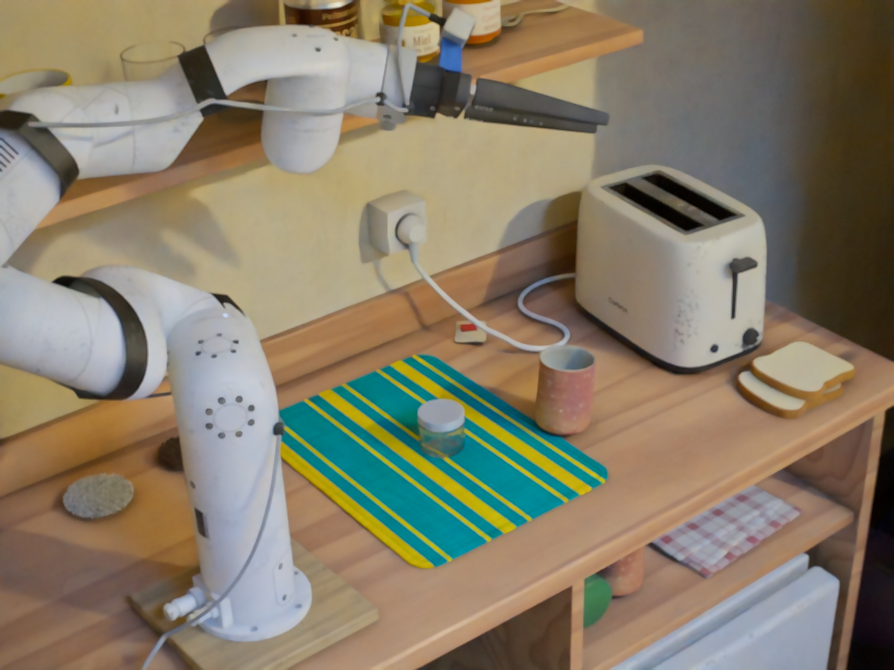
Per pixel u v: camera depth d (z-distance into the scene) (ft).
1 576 5.254
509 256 6.890
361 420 6.063
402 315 6.620
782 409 5.955
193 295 4.719
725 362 6.321
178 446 5.870
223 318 4.657
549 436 5.909
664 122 7.265
